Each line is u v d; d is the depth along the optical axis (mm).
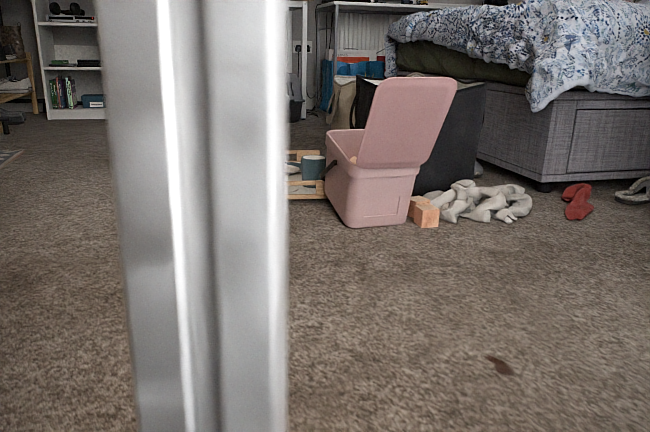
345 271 1165
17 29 3095
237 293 136
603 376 811
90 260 1192
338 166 1449
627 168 1832
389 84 1152
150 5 115
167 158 125
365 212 1420
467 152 1707
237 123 123
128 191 128
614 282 1140
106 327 917
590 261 1251
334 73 3382
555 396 762
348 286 1093
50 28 3356
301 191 1682
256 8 115
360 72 3625
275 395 146
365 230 1425
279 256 138
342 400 743
